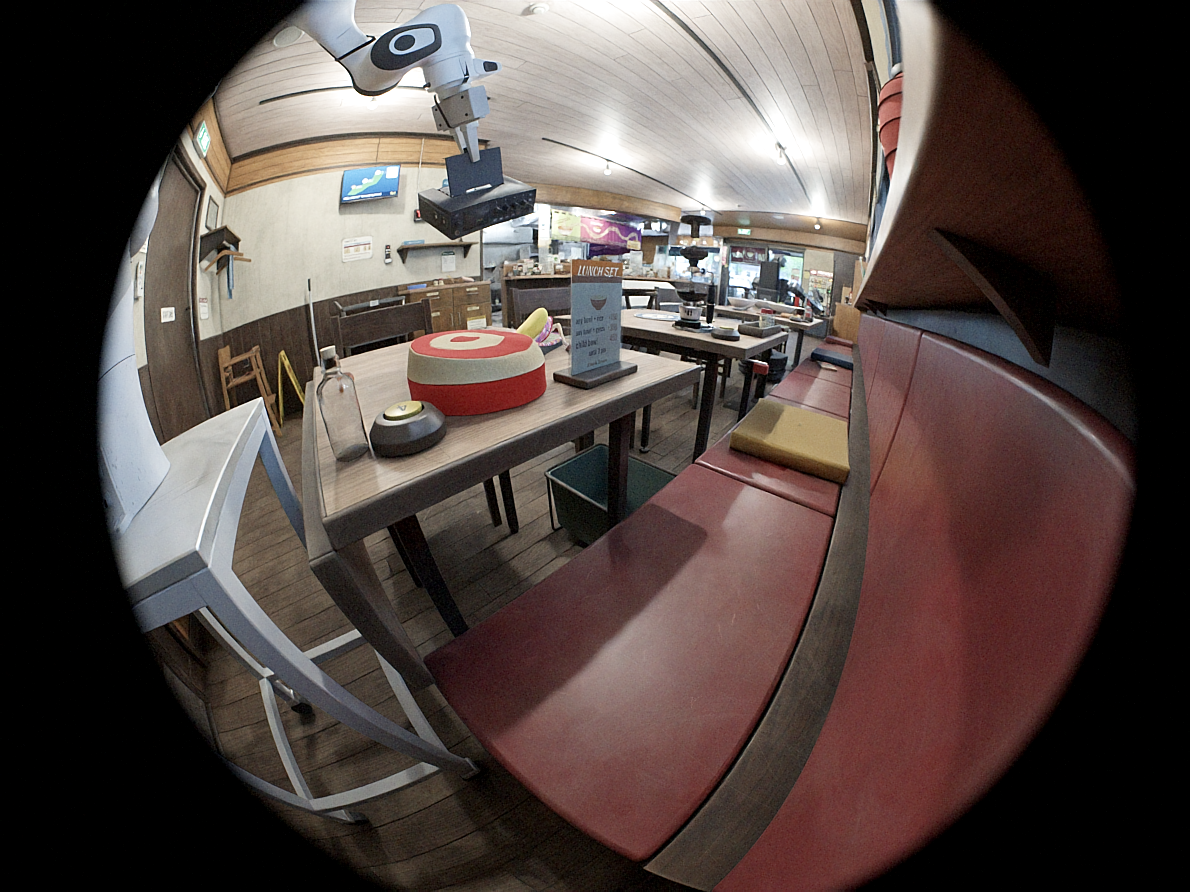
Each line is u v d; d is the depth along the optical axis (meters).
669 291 2.285
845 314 3.470
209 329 0.880
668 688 0.297
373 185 1.759
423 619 0.718
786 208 4.495
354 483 0.201
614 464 0.629
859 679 0.172
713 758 0.207
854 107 1.121
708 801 0.159
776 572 0.459
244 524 0.767
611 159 3.313
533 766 0.196
